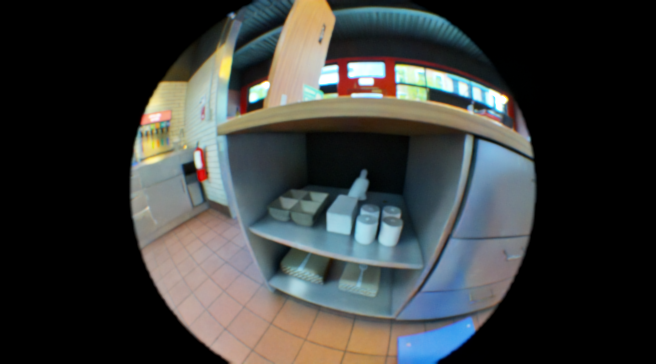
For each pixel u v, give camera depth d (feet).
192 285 1.670
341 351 1.179
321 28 1.774
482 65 4.616
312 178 3.298
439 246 0.928
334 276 2.323
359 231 1.472
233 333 1.128
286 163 2.451
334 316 1.824
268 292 2.180
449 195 0.878
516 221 0.525
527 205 0.433
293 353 1.089
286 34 1.226
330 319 1.766
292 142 2.535
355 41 8.212
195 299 1.397
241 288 2.113
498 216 0.616
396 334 1.346
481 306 0.874
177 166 3.334
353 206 1.780
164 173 2.769
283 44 1.313
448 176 0.916
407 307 1.216
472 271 0.817
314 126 1.442
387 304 1.684
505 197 0.556
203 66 2.876
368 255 1.312
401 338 1.226
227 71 3.003
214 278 2.116
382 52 8.060
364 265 2.309
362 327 1.586
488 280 0.760
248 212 1.693
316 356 1.083
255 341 1.137
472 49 3.858
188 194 4.002
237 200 1.503
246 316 1.553
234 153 1.381
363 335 1.437
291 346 1.208
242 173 1.545
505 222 0.590
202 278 1.976
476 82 6.016
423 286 1.051
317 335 1.459
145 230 1.795
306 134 2.988
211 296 1.662
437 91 7.982
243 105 13.649
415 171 1.948
